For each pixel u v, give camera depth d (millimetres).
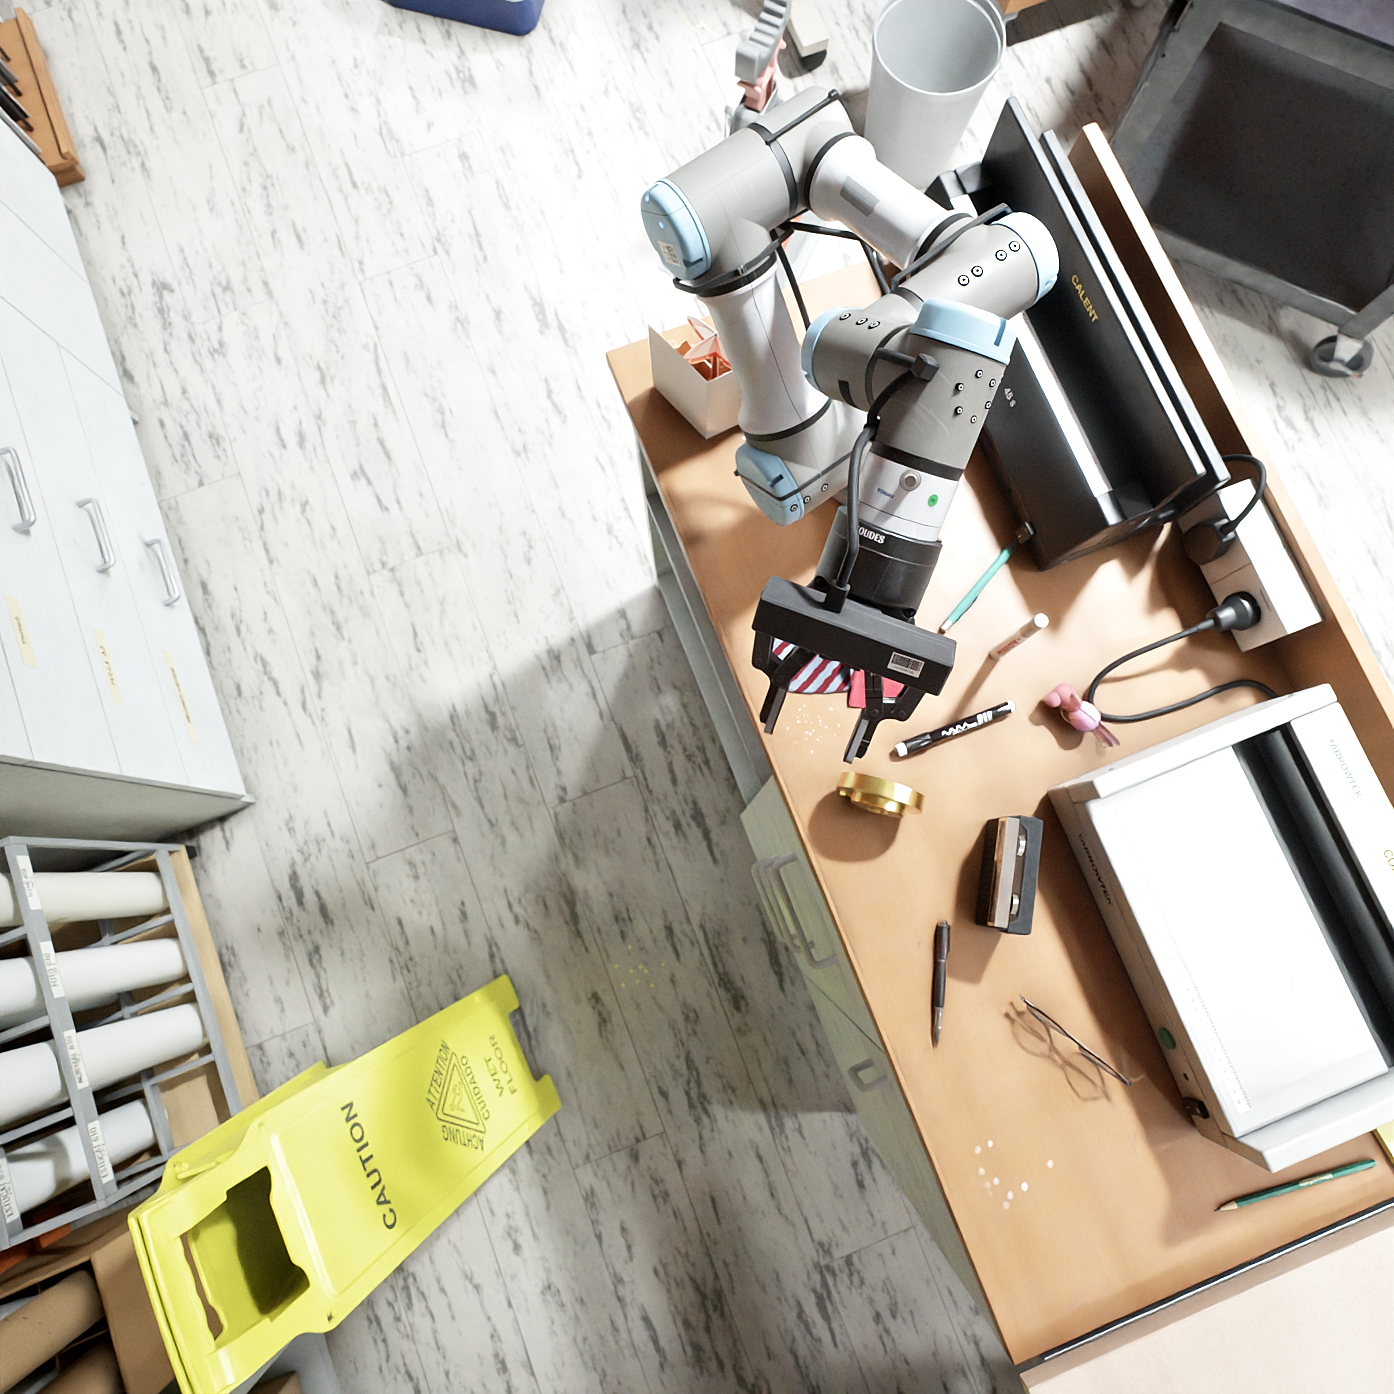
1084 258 892
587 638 1973
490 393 2064
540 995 1850
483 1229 1776
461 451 2041
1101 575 1045
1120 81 2212
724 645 1029
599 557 2003
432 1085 1409
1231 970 887
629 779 1923
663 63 2210
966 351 547
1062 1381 879
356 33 2217
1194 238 1928
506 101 2189
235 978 1850
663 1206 1786
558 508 2020
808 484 864
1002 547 1049
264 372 2069
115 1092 1687
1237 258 1914
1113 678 1025
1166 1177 939
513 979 1855
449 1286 1759
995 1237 928
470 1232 1775
